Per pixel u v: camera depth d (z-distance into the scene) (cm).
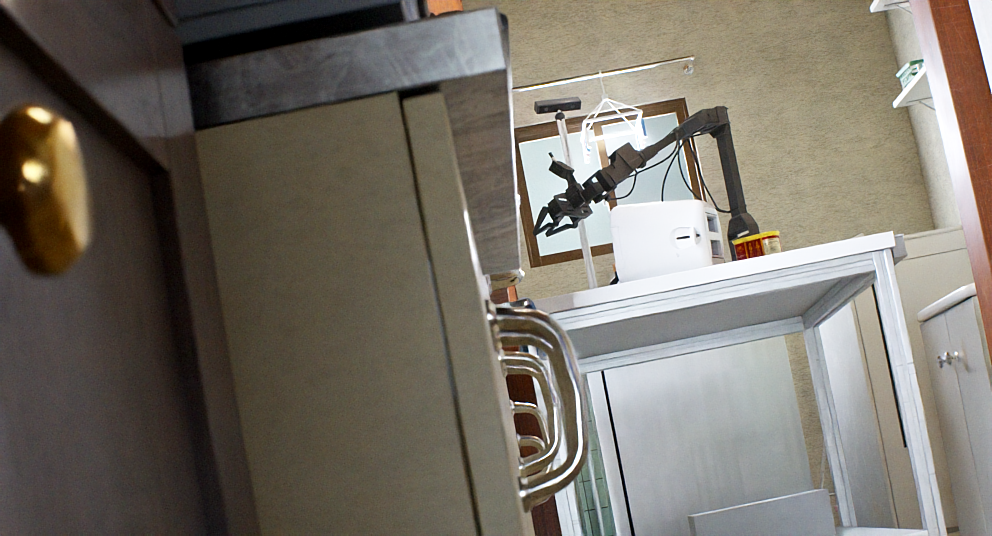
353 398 72.9
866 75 612.2
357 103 74.6
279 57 75.0
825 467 593.2
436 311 73.3
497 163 93.5
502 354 157.7
